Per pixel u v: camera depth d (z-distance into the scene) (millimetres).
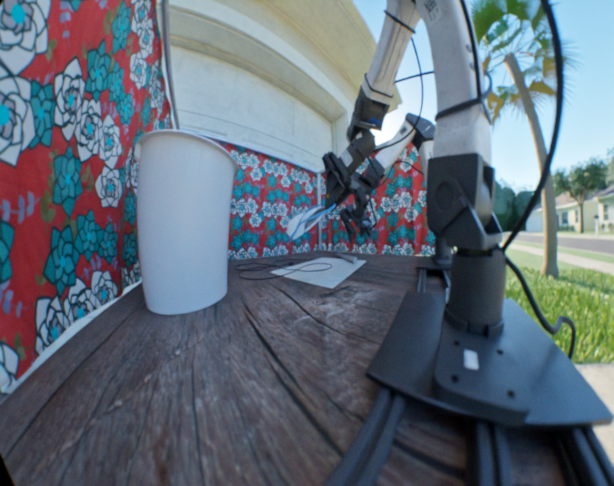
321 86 1176
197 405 63
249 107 931
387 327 176
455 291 94
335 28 1040
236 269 535
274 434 62
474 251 79
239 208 839
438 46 79
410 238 756
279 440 59
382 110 270
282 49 850
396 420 51
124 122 124
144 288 146
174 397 58
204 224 219
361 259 743
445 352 68
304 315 231
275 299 293
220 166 247
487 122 65
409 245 763
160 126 337
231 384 93
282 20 868
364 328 184
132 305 134
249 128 936
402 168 783
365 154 334
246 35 649
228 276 439
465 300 80
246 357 130
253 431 61
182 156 172
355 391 95
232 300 268
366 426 53
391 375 78
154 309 147
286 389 100
